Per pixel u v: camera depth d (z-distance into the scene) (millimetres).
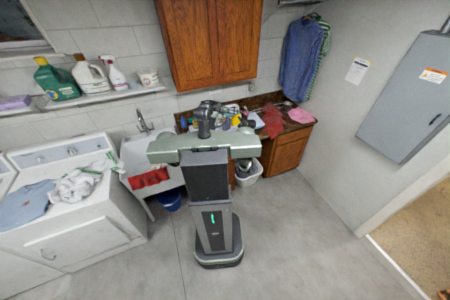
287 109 2076
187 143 892
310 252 1861
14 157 1482
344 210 2032
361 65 1446
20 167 1519
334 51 1623
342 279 1699
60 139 1694
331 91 1762
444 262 1801
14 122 1486
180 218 2149
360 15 1367
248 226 2066
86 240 1490
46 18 1198
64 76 1412
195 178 871
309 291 1637
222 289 1655
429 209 2191
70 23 1248
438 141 1166
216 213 1095
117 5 1275
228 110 1411
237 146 870
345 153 1810
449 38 946
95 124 1723
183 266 1791
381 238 1955
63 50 1319
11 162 1516
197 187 923
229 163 1885
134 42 1437
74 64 1388
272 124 1852
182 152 864
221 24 1302
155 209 2238
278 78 2205
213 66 1476
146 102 1776
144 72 1476
